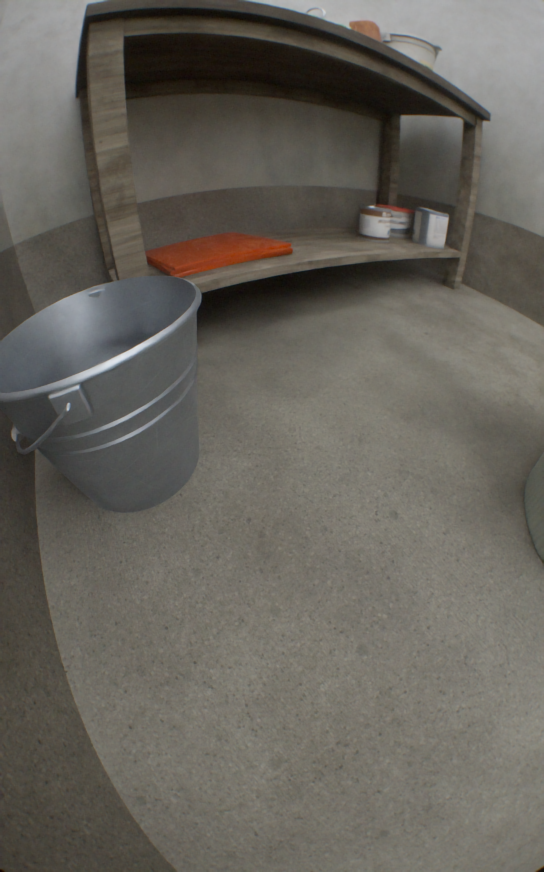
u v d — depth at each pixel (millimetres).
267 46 345
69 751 144
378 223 873
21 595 251
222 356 690
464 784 132
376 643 279
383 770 171
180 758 188
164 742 200
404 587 322
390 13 416
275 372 637
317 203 1068
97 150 319
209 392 597
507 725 170
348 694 241
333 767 181
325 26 251
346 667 263
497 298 1038
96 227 739
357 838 108
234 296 964
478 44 326
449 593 308
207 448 493
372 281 1080
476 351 711
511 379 622
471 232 991
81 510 408
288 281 1063
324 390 591
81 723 196
